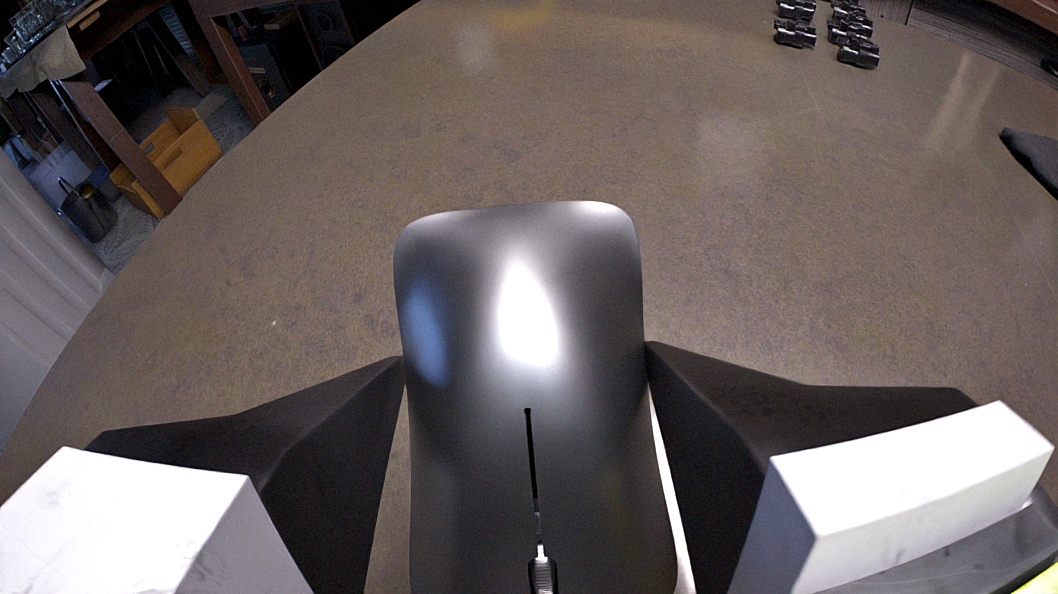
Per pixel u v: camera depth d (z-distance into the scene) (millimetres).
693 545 66
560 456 83
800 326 200
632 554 90
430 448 89
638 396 94
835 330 195
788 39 354
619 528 88
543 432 83
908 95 305
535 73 359
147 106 2555
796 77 326
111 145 1286
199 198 331
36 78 1295
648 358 100
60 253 1110
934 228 221
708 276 223
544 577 86
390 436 92
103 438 51
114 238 1608
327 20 1243
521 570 87
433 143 316
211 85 2424
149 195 1523
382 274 250
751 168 265
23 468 195
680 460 75
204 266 279
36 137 2407
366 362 219
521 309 88
